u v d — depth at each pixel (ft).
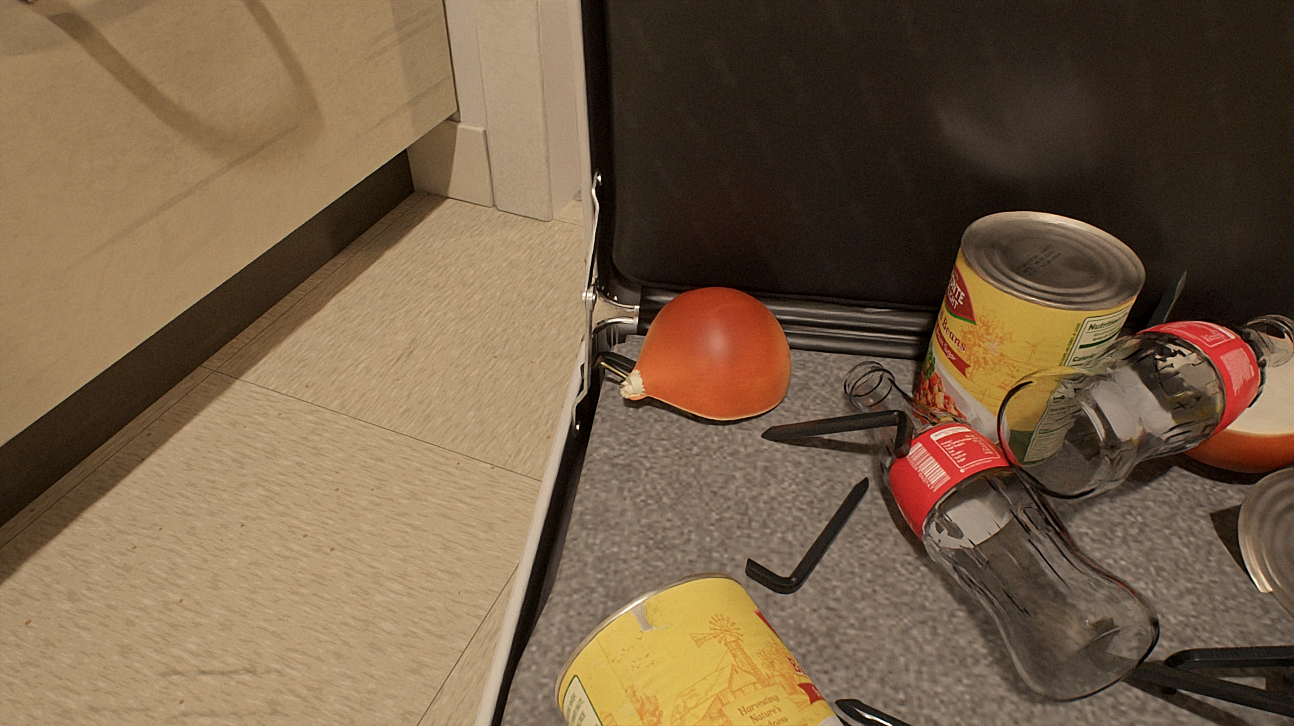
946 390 1.305
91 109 1.483
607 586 1.163
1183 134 1.212
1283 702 0.905
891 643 1.104
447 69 2.443
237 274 2.198
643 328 1.587
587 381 1.378
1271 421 1.207
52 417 1.815
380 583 1.686
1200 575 1.191
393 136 2.292
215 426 2.004
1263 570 1.171
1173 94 1.169
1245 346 1.152
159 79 1.591
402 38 2.218
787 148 1.312
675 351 1.364
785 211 1.406
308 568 1.710
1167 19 1.093
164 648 1.573
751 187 1.377
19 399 1.501
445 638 1.597
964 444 1.151
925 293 1.511
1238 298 1.430
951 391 1.296
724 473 1.320
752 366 1.352
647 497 1.282
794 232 1.438
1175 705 1.046
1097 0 1.086
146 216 1.643
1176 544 1.231
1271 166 1.233
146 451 1.941
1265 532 1.158
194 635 1.594
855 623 1.126
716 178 1.372
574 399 1.433
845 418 1.277
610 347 1.631
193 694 1.507
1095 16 1.102
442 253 2.565
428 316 2.333
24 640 1.580
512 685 1.058
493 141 2.584
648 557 1.200
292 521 1.798
